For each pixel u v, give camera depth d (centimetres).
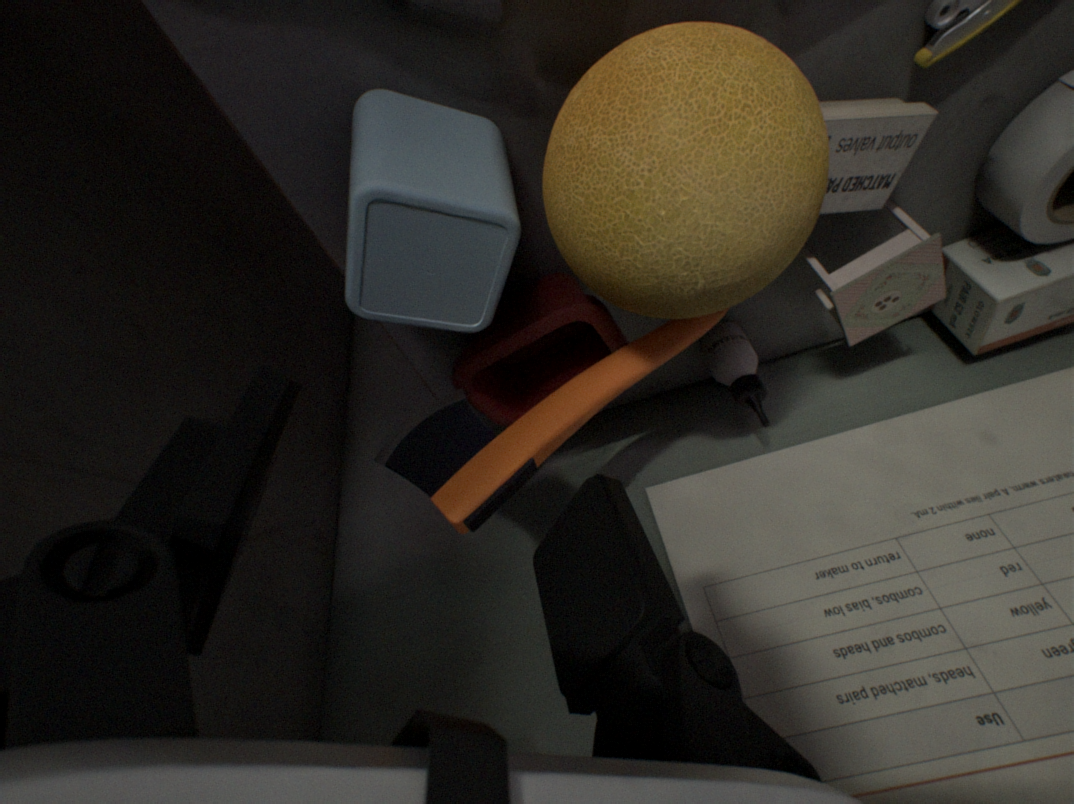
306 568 50.9
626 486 51.4
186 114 54.4
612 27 28.4
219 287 51.0
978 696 35.1
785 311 48.6
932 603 38.8
